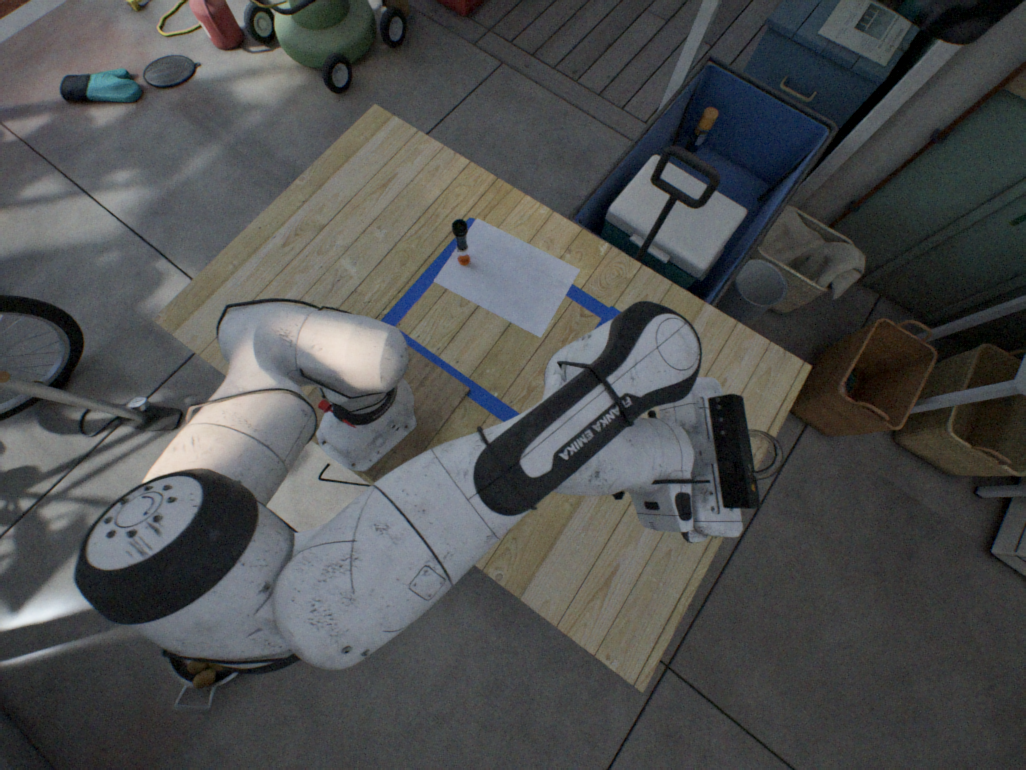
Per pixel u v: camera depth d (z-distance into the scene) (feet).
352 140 3.610
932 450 5.155
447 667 4.683
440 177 3.529
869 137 4.701
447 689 4.625
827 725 4.626
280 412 1.454
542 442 1.042
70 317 4.914
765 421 3.025
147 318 5.719
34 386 3.955
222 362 3.040
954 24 1.738
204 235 6.090
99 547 0.830
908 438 5.285
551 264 3.328
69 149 6.436
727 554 5.084
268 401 1.443
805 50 5.132
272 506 5.099
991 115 4.017
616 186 4.857
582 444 1.069
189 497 0.905
